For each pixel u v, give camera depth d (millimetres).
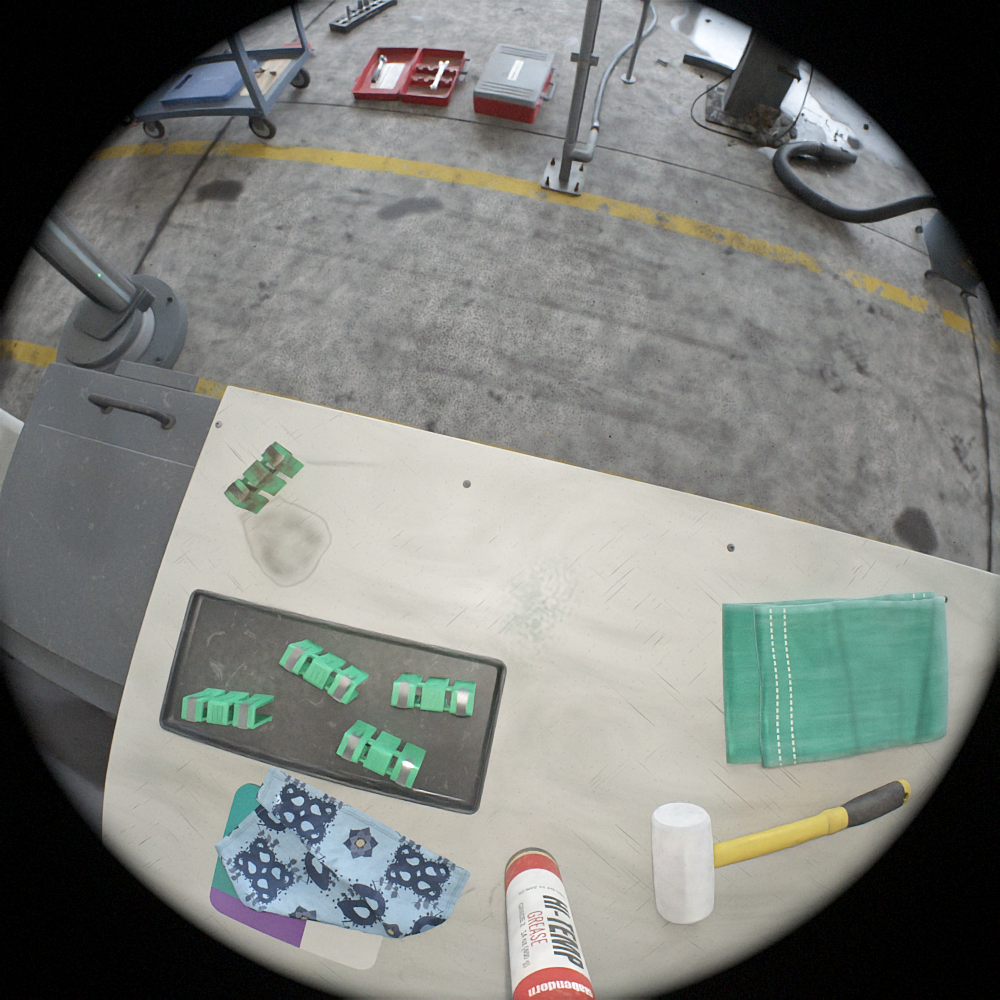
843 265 1664
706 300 1600
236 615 462
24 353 1515
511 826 426
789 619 460
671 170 1743
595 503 501
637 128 1796
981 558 1405
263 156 1729
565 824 427
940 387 1554
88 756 725
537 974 249
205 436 744
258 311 1555
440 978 387
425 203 1672
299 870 401
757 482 1449
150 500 709
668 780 438
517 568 483
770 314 1596
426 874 408
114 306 1346
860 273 1659
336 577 478
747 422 1496
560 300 1584
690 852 372
